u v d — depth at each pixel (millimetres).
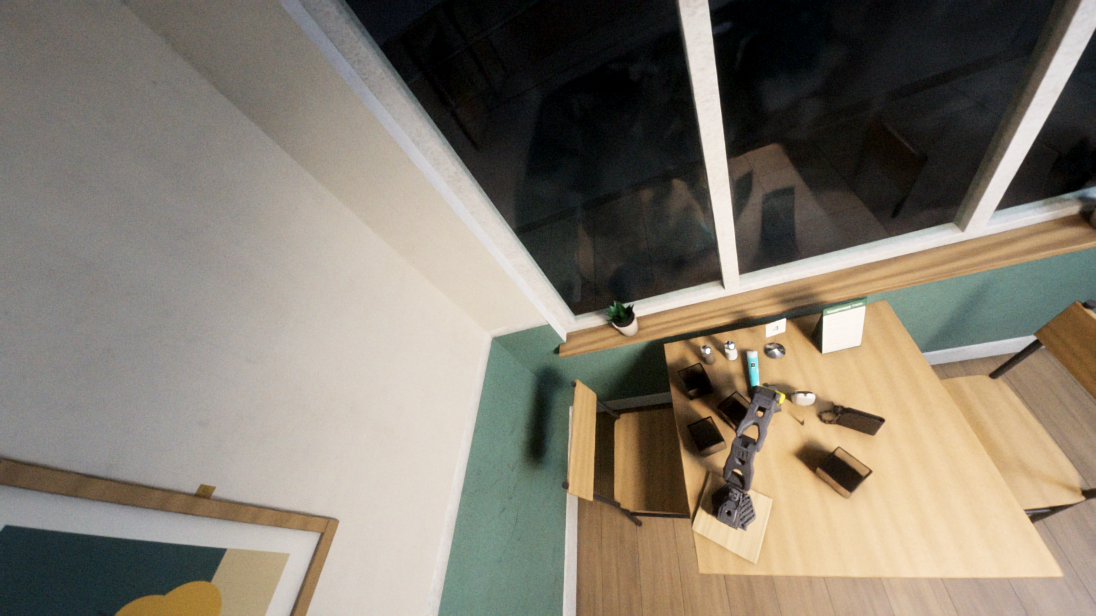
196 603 514
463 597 1001
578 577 1610
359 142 801
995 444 954
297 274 789
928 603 1114
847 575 753
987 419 991
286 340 736
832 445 900
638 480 1324
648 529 1601
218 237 664
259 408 663
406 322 1055
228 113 726
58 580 407
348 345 865
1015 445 934
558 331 1423
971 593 1085
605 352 1517
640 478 1325
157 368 546
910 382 901
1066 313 804
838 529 802
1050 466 881
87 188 515
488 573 1116
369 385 892
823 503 841
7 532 382
